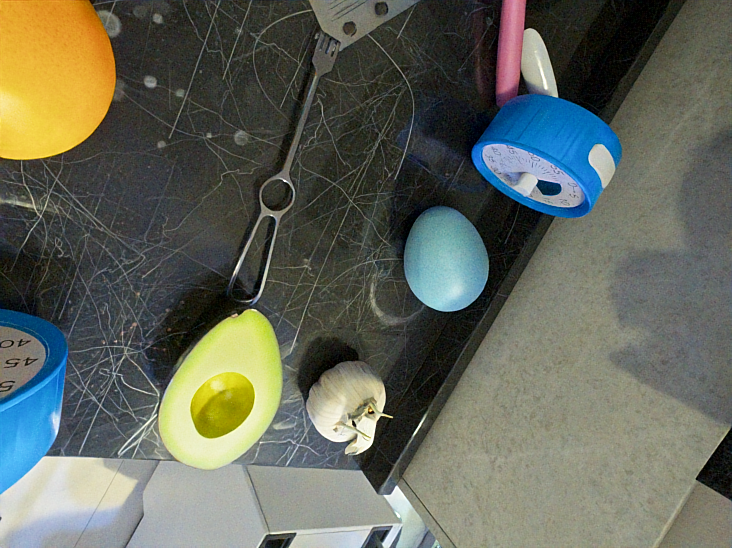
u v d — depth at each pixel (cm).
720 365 23.0
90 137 17.7
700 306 24.6
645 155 30.3
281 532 78.5
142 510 129.5
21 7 11.1
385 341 32.0
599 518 24.3
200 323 23.4
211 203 21.4
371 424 27.0
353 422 28.0
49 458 108.9
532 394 29.7
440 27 24.9
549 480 26.9
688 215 26.8
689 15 32.1
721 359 23.0
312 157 23.5
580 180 23.1
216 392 23.4
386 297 30.4
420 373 35.2
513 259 32.7
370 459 35.7
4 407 12.8
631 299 27.3
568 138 22.9
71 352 20.3
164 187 20.0
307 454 31.8
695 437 22.6
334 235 26.1
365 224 27.1
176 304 22.3
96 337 20.7
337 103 23.2
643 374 25.3
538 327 31.3
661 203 28.2
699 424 22.7
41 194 17.5
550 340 30.3
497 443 30.3
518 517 27.4
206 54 18.9
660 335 25.4
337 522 89.2
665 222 27.6
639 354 25.8
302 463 31.9
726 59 28.9
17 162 16.8
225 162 21.1
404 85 25.0
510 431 29.9
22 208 17.4
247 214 22.7
